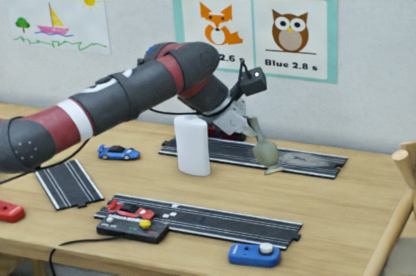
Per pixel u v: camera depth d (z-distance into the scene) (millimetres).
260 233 2376
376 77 2614
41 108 3038
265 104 2778
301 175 2617
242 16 2660
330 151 2722
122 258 2328
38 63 2989
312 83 2691
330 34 2596
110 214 2452
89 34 2866
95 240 2387
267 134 2827
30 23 2921
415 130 2653
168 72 1987
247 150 2733
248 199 2526
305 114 2748
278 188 2566
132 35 2818
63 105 1915
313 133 2771
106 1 2791
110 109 1928
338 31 2585
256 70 2208
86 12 2831
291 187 2567
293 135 2797
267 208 2485
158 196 2559
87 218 2484
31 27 2927
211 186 2590
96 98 1924
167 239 2386
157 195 2564
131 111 1954
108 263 2404
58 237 2416
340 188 2552
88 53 2904
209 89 2177
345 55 2613
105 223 2418
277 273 2246
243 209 2486
